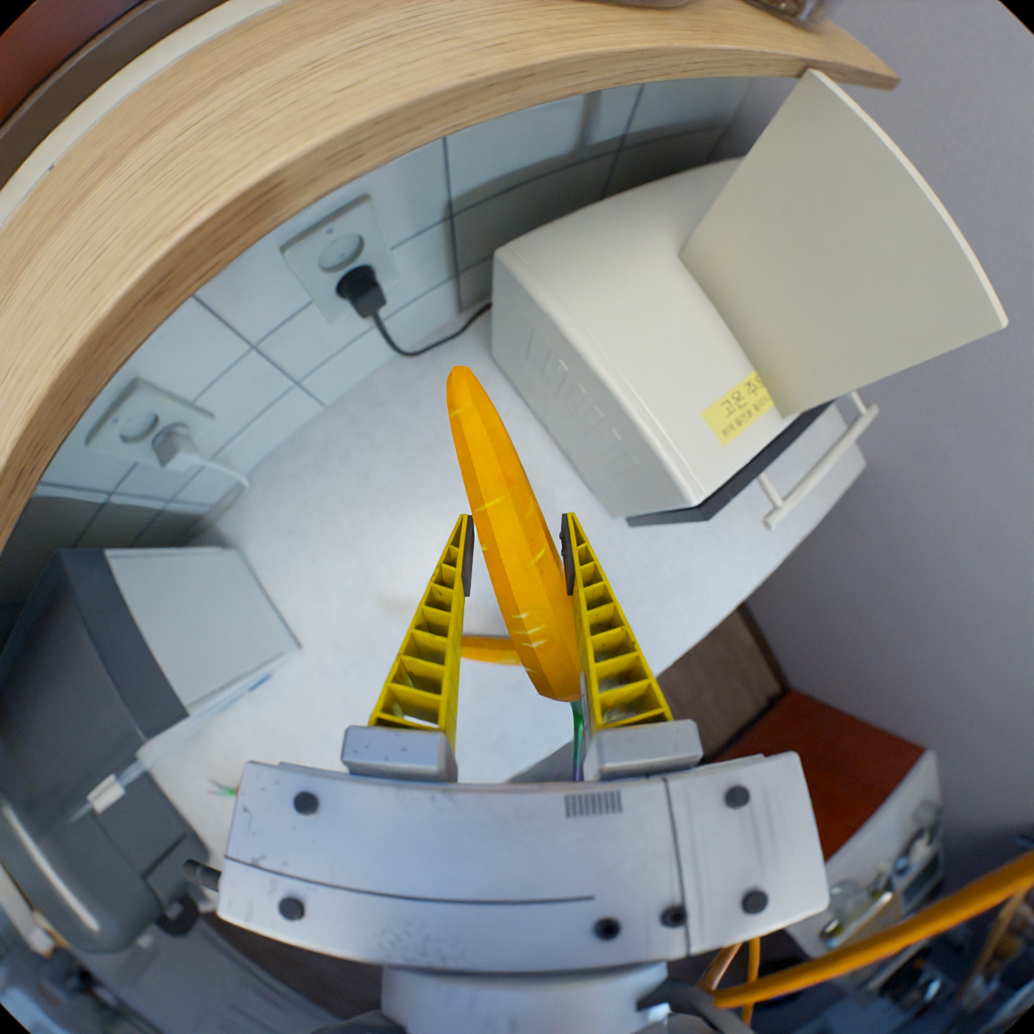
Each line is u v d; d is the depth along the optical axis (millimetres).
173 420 285
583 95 234
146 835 348
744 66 90
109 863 250
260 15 66
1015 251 144
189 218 62
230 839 66
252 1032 685
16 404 57
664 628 510
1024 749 309
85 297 60
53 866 164
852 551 685
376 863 68
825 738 972
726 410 290
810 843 64
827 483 534
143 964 603
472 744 489
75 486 237
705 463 288
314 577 486
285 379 382
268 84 65
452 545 163
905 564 553
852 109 90
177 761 456
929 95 109
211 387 304
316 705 479
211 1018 604
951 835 566
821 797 799
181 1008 535
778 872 61
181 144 62
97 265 60
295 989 1178
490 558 167
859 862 584
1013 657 339
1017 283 163
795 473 531
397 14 68
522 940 57
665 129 323
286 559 484
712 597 515
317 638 483
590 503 510
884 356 174
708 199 301
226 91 64
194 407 299
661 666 508
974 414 306
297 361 371
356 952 52
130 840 314
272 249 227
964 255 91
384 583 491
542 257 287
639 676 122
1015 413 242
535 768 1022
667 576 512
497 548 162
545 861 70
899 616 620
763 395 293
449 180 272
